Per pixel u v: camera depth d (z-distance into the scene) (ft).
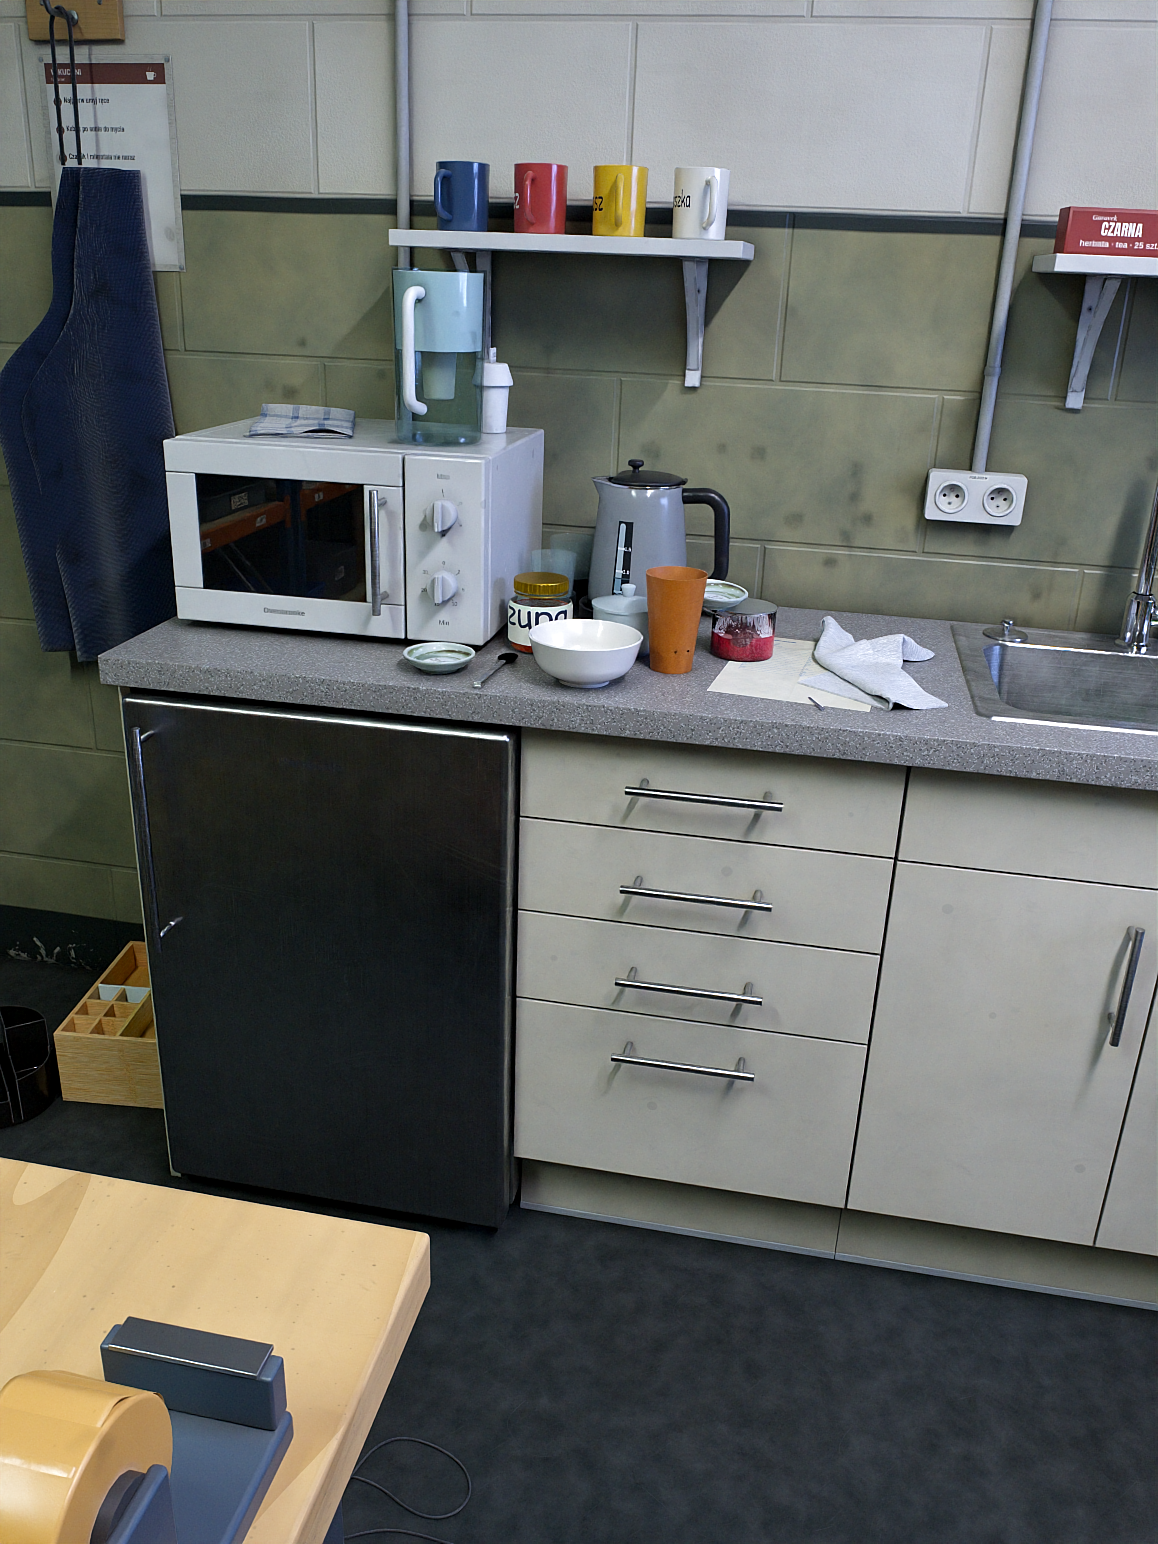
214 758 5.645
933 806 5.211
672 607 5.475
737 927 5.588
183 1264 2.241
